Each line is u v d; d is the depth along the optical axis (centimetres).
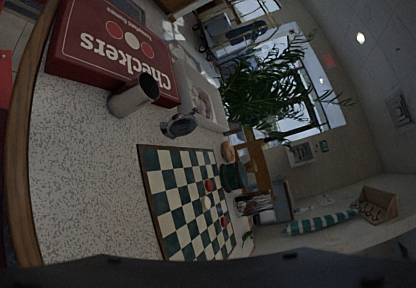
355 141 263.9
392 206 90.5
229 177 59.1
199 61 343.1
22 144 12.8
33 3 59.6
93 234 17.6
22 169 12.2
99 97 24.8
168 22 256.3
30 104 14.4
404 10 80.5
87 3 20.3
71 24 17.4
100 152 22.8
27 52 14.0
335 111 351.3
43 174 14.4
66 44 16.7
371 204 132.1
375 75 186.0
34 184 13.1
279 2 352.8
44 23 16.1
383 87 176.0
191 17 407.9
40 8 65.3
